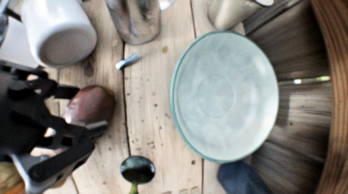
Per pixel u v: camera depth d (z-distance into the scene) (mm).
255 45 145
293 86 154
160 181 178
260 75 172
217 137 173
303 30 118
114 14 110
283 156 165
